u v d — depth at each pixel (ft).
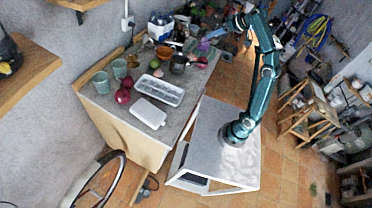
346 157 6.314
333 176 5.685
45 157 2.189
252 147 2.485
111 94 2.362
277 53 1.344
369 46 3.658
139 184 2.645
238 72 8.423
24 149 1.679
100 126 3.191
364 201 3.828
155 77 2.616
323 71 6.311
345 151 5.868
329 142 6.029
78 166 3.454
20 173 1.688
